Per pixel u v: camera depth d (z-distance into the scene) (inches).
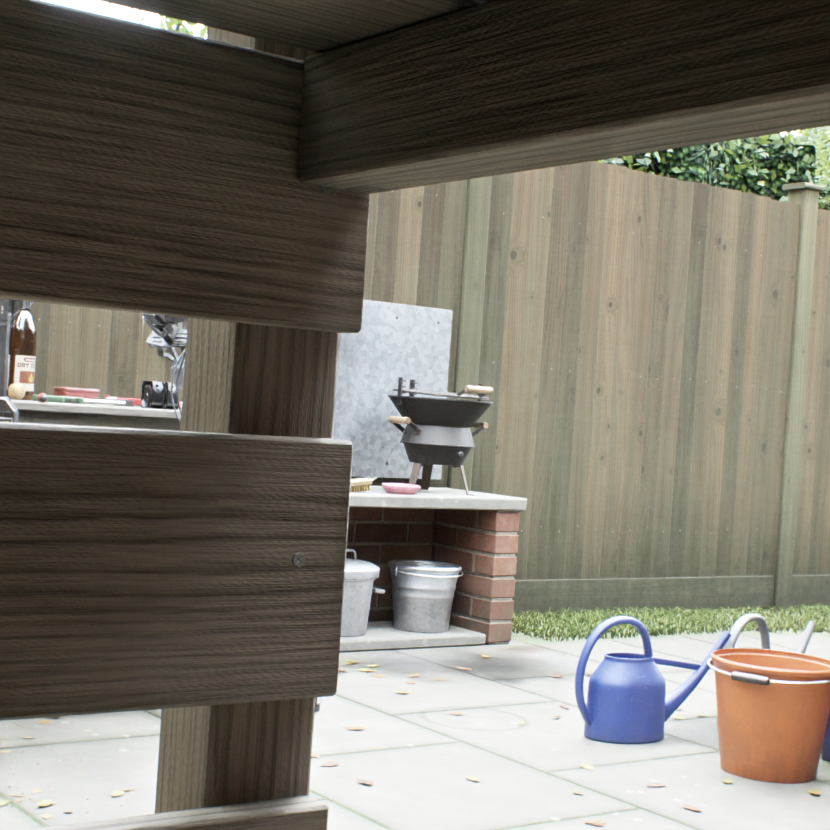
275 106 20.12
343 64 19.43
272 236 20.17
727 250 242.95
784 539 252.90
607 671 139.79
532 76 16.20
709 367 241.34
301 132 20.23
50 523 18.46
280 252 20.26
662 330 234.62
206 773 20.75
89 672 18.85
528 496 219.40
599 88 15.29
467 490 194.08
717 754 137.26
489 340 214.09
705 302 240.50
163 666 19.47
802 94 13.14
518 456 218.34
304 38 19.41
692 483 240.50
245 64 19.82
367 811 109.99
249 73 19.86
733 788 124.65
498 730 141.22
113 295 18.83
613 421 229.45
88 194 18.57
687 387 238.69
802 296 253.03
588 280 225.07
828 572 261.67
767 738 127.22
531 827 108.69
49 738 126.05
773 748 127.20
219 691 19.98
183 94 19.29
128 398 176.34
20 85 18.00
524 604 219.76
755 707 127.38
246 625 20.19
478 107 16.97
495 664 178.45
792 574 256.35
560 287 221.45
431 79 17.77
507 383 216.40
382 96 18.63
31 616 18.36
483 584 193.89
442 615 190.61
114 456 18.93
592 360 225.92
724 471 244.90
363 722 140.71
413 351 204.68
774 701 126.71
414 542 201.36
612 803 117.11
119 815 104.72
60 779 113.25
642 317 232.04
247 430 20.78
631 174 229.47
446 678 166.80
